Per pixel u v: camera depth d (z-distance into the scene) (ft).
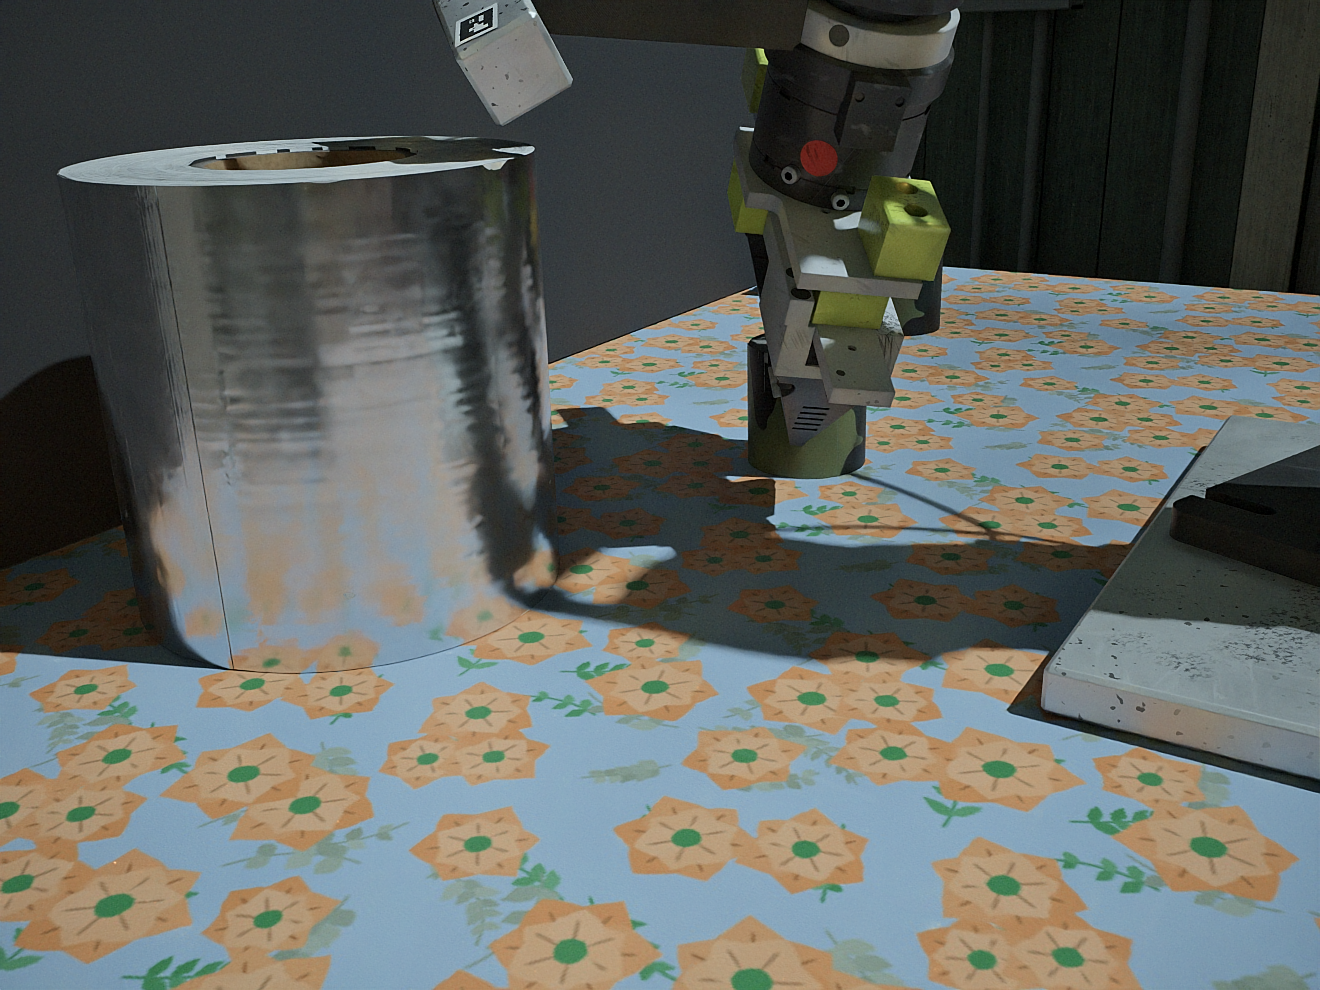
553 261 2.242
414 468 1.177
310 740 1.101
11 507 1.467
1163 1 11.945
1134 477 1.652
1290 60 11.476
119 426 1.200
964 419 1.905
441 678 1.198
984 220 13.504
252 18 1.632
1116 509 1.549
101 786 1.044
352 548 1.178
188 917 0.886
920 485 1.647
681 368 2.228
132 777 1.055
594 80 2.255
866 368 1.329
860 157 1.390
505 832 0.968
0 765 1.078
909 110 1.371
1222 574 1.254
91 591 1.409
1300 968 0.810
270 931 0.870
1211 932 0.843
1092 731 1.079
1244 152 11.956
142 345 1.133
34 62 1.404
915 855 0.927
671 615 1.310
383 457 1.160
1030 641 1.234
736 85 2.666
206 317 1.099
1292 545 1.233
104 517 1.571
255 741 1.102
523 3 1.137
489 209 1.170
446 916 0.879
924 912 0.869
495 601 1.278
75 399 1.512
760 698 1.146
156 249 1.089
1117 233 12.806
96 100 1.472
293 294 1.091
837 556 1.440
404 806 1.004
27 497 1.482
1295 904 0.866
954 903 0.877
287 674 1.215
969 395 2.022
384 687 1.185
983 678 1.169
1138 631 1.145
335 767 1.060
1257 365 2.137
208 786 1.039
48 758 1.087
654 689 1.167
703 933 0.855
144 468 1.190
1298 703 1.021
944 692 1.147
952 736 1.077
